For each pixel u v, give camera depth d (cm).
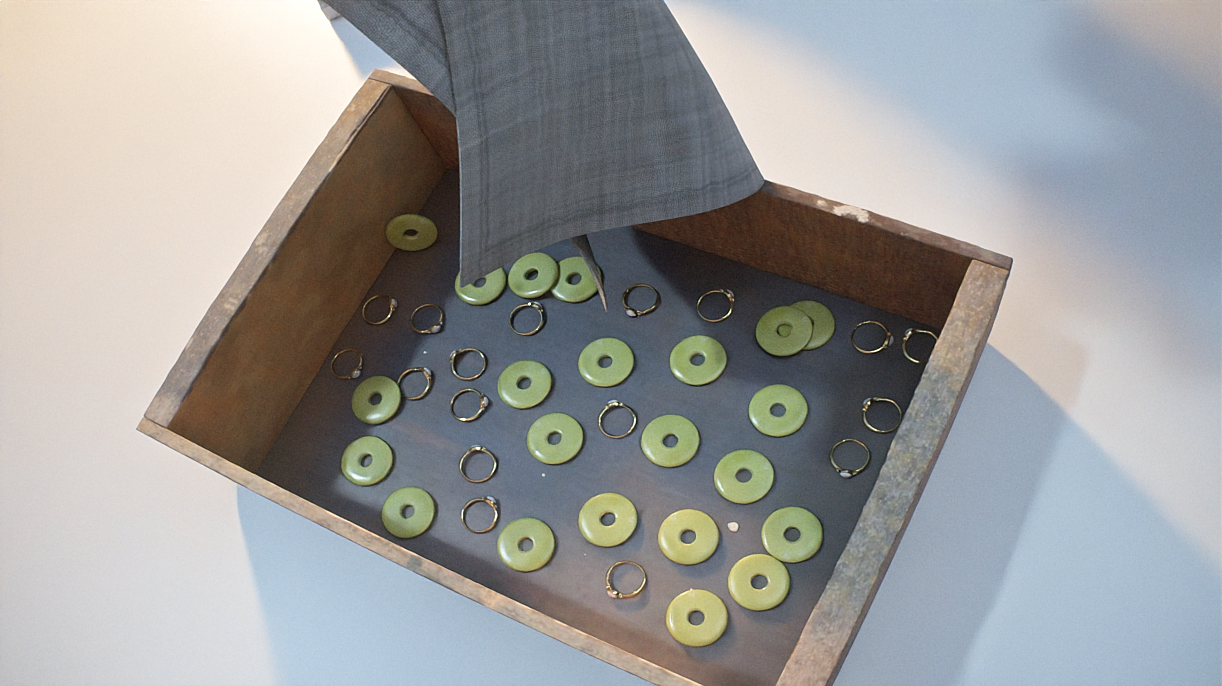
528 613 44.4
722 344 57.8
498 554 55.4
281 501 48.6
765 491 53.7
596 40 36.9
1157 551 49.4
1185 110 58.8
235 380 55.2
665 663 51.5
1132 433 52.1
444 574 46.2
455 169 65.5
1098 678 47.6
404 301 62.7
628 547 54.2
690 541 53.8
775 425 55.0
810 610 51.2
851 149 61.9
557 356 59.4
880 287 54.3
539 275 60.9
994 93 61.7
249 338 55.0
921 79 63.0
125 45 78.0
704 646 51.5
